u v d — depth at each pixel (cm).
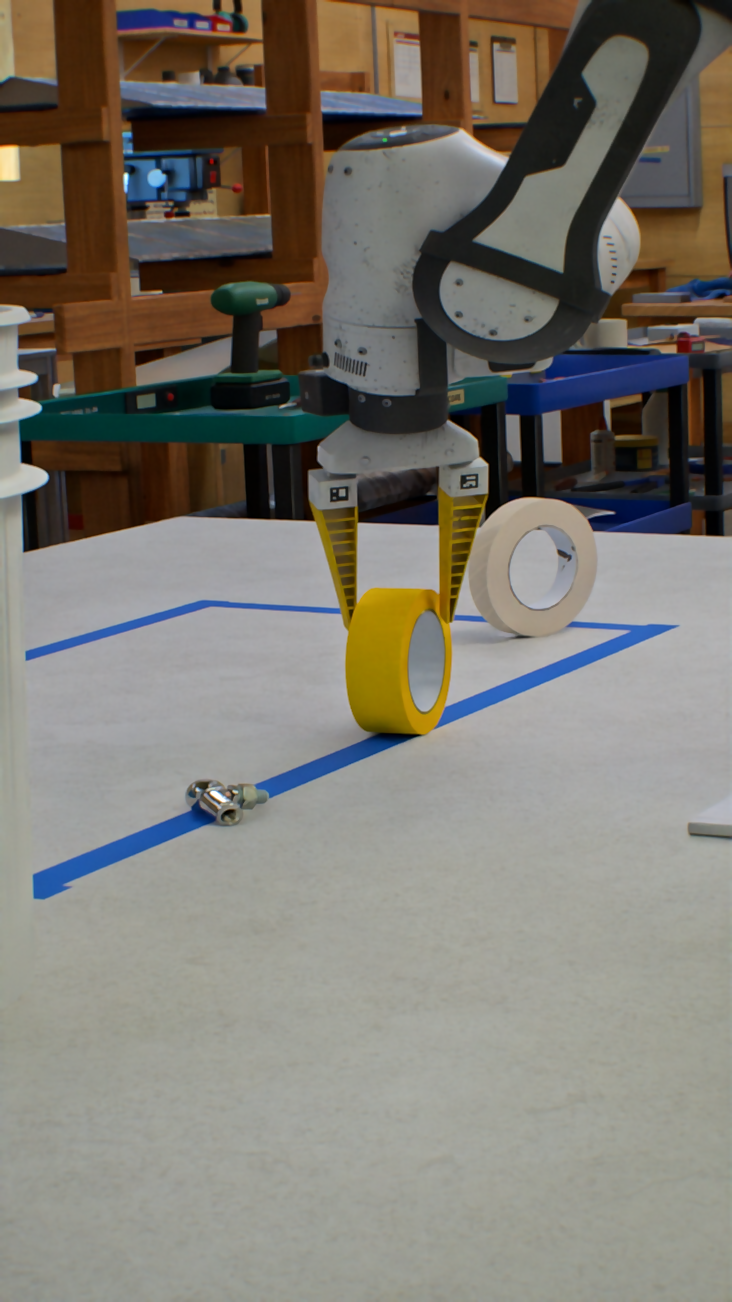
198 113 432.2
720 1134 90.6
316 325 435.4
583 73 128.9
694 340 472.2
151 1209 85.2
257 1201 85.7
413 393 148.9
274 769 152.3
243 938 117.3
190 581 229.1
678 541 246.2
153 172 687.3
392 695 156.1
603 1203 84.6
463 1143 90.7
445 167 141.3
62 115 371.4
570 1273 78.9
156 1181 87.7
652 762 151.2
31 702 175.1
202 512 431.1
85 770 153.4
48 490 482.8
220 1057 100.8
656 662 183.3
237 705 172.0
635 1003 106.1
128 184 693.3
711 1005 105.4
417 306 137.9
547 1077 97.4
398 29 896.6
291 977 111.2
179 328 393.4
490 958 113.1
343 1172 88.2
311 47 423.5
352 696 156.9
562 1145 90.1
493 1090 96.1
